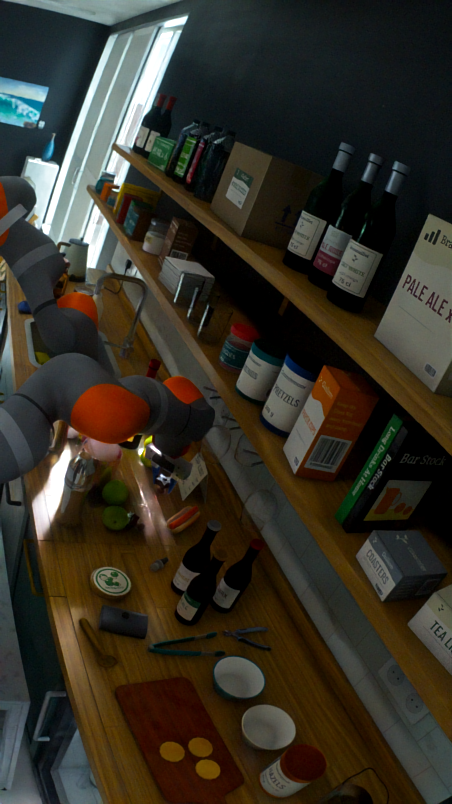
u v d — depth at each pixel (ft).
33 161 17.746
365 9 4.580
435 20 3.712
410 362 2.765
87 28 16.998
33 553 4.594
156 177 6.161
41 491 4.618
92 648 3.348
